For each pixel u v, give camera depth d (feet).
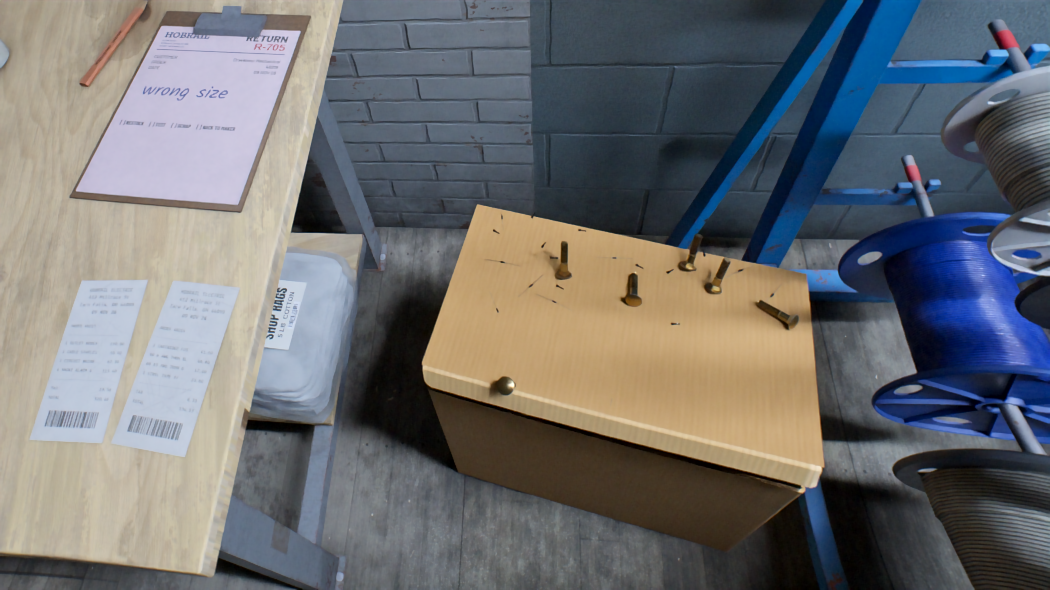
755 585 4.105
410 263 5.649
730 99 4.214
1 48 3.525
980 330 3.330
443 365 3.282
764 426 2.945
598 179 5.011
